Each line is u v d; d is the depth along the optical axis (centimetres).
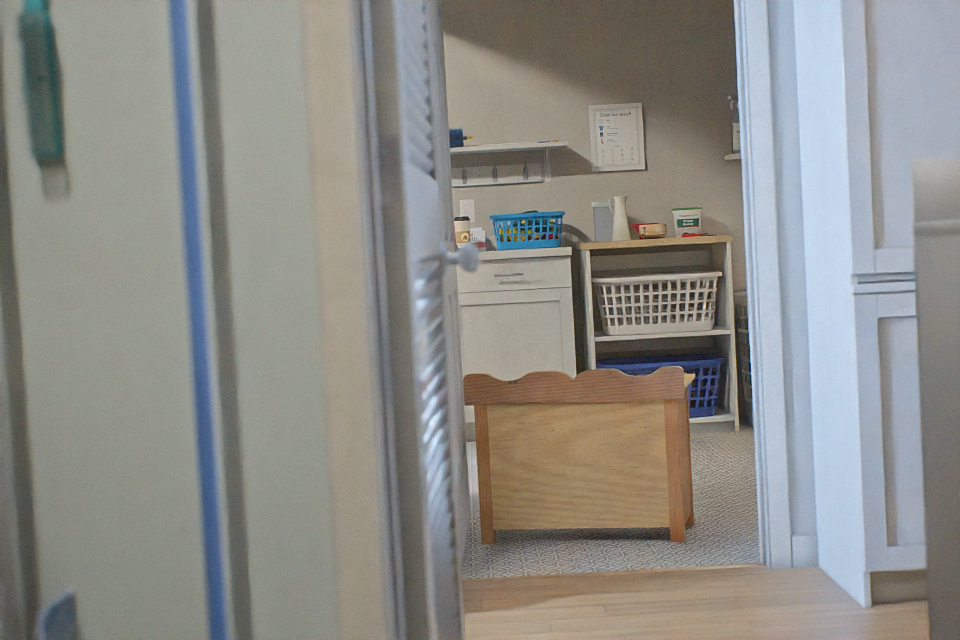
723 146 768.0
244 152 186.5
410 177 210.2
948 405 264.3
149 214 186.8
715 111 767.0
